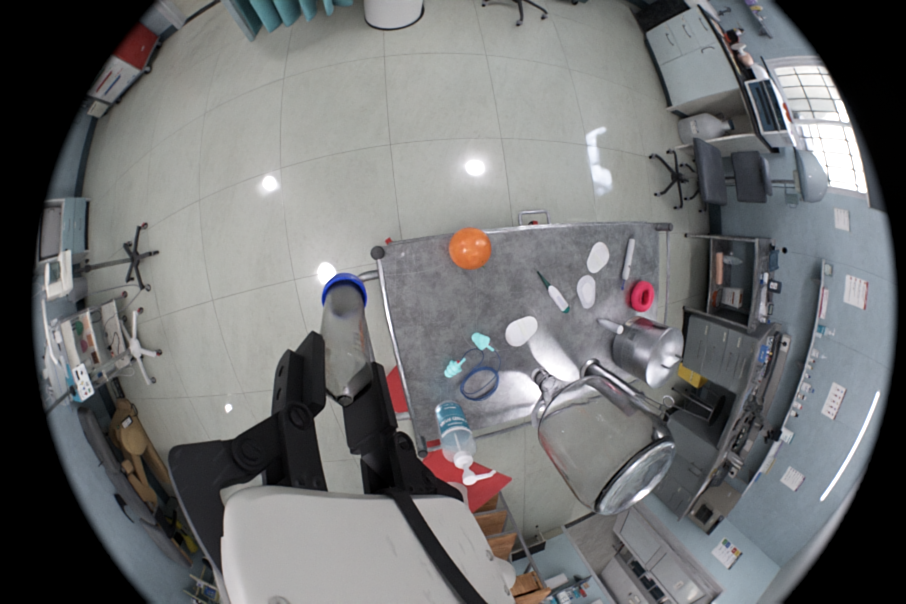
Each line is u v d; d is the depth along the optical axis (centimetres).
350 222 121.2
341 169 113.8
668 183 160.8
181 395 110.2
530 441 178.6
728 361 140.0
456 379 56.8
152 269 89.7
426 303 51.7
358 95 105.4
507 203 136.9
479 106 121.0
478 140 125.6
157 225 85.4
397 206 125.0
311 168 109.7
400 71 106.5
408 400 50.5
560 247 55.6
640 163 150.9
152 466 99.2
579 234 56.1
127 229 73.6
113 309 67.3
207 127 82.9
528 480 190.3
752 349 119.0
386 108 111.0
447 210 130.9
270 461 5.6
